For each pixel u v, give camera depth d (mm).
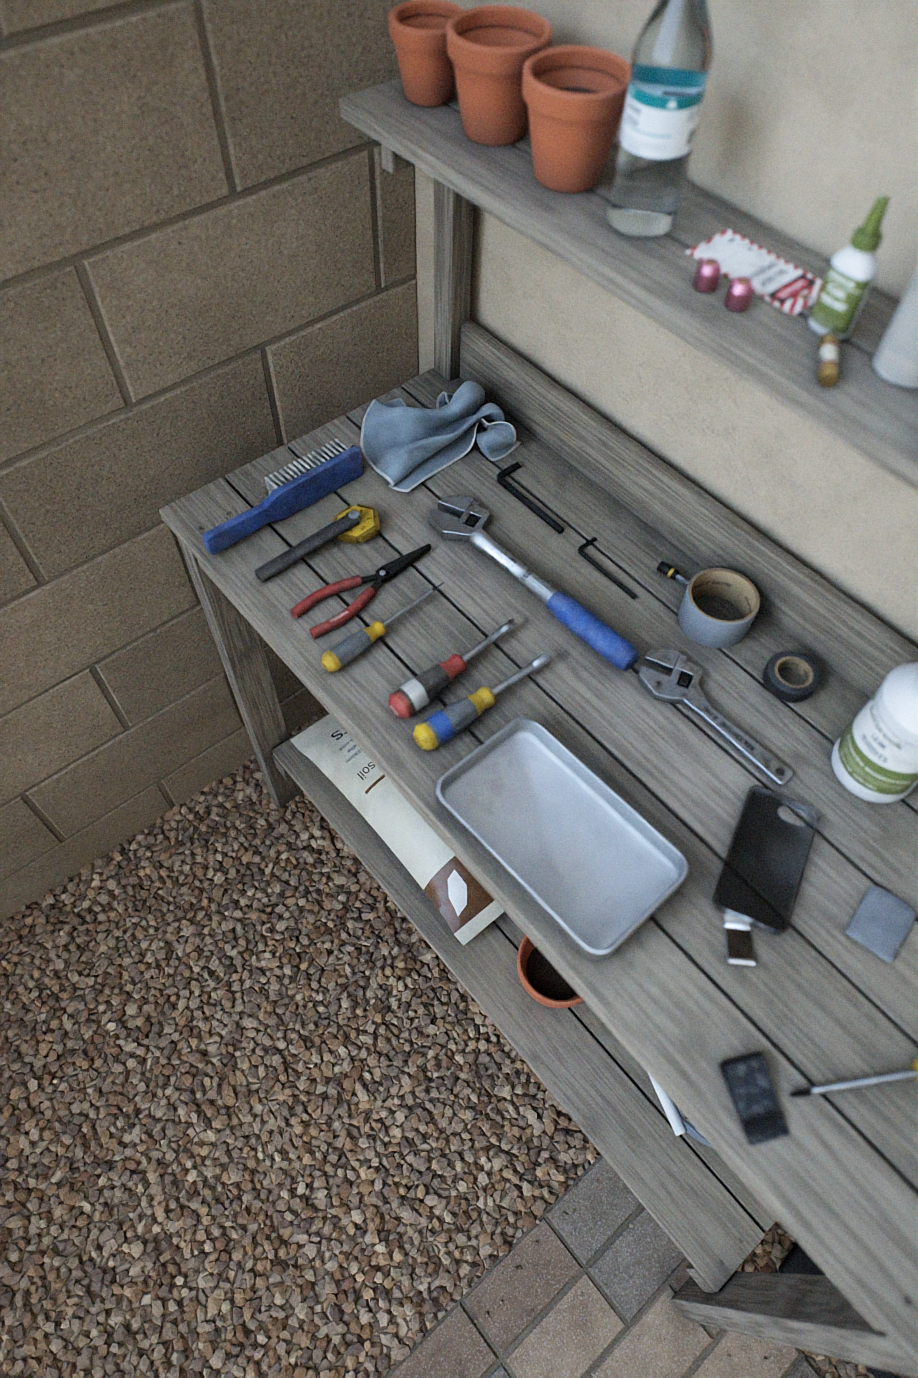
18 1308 1384
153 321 1079
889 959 841
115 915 1727
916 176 706
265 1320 1380
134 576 1340
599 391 1137
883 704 847
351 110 928
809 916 867
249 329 1179
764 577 1033
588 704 997
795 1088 781
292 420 1339
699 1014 814
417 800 929
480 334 1217
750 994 825
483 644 1017
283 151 1043
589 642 1019
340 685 1005
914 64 665
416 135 893
